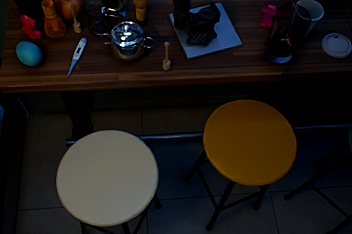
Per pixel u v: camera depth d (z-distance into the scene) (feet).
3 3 4.364
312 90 6.831
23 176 6.177
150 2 3.893
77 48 3.546
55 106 6.490
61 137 6.517
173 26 3.744
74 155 4.115
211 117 4.413
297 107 7.043
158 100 6.623
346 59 3.706
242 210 6.127
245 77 3.581
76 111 5.718
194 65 3.576
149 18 3.799
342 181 6.443
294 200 6.249
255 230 5.997
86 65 3.509
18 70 3.445
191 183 6.281
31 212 5.930
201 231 5.944
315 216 6.150
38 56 3.362
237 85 6.444
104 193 3.956
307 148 6.682
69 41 3.620
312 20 3.510
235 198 6.209
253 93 6.736
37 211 5.942
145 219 5.979
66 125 6.623
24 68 3.458
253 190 6.286
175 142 6.593
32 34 3.544
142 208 3.903
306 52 3.718
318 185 6.388
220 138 4.305
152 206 6.076
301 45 3.753
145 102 6.644
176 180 6.290
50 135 6.523
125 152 4.168
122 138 4.235
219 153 4.220
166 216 6.018
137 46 3.390
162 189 6.209
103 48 3.605
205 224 5.996
